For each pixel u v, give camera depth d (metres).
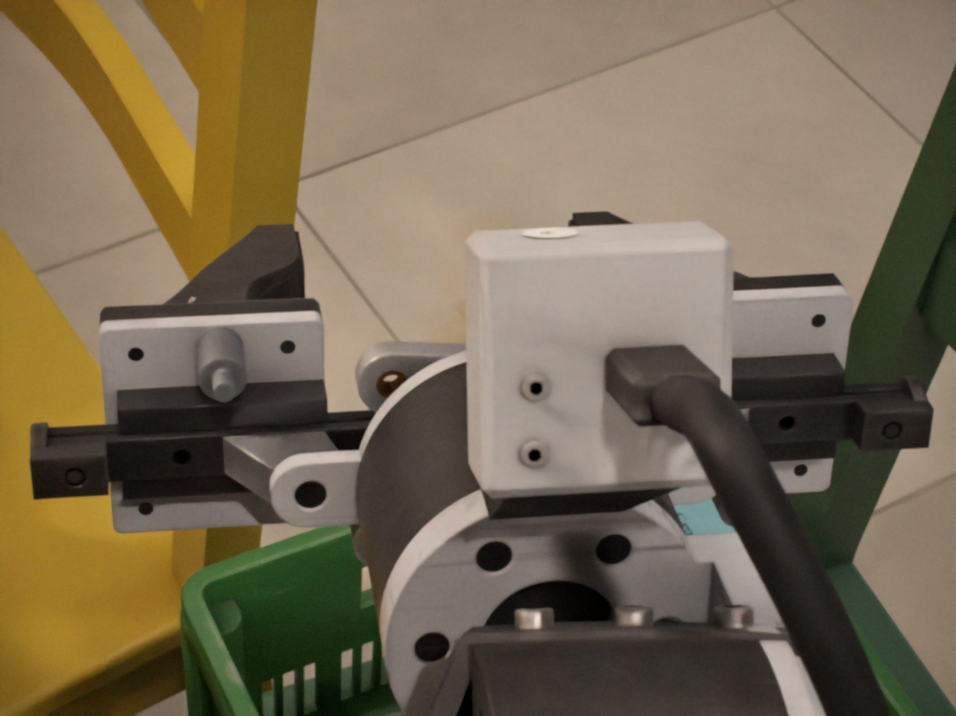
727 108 2.110
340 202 1.991
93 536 1.142
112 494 0.408
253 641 0.964
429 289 1.918
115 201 1.976
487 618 0.342
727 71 2.149
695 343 0.287
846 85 2.143
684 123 2.092
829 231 1.996
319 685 1.018
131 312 0.397
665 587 0.344
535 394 0.284
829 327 0.413
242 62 0.851
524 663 0.294
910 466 1.803
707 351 0.288
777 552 0.245
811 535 1.124
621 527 0.337
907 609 1.700
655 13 2.208
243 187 0.902
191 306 0.400
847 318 0.412
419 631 0.341
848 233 1.995
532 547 0.336
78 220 1.956
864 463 1.085
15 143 2.023
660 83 2.132
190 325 0.393
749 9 2.219
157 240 1.944
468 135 2.064
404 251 1.950
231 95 0.870
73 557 1.132
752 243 1.980
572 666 0.294
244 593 0.934
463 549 0.334
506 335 0.283
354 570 0.961
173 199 0.975
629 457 0.290
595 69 2.142
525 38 2.170
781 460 0.417
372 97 2.096
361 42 2.152
